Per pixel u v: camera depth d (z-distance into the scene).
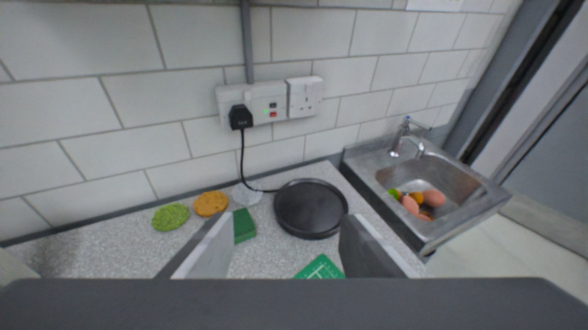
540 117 1.437
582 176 1.366
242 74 0.464
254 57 0.455
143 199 0.532
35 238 0.473
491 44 0.779
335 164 0.786
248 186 0.579
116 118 0.410
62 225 0.481
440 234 0.557
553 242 1.607
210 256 0.071
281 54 0.476
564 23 1.517
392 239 0.507
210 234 0.076
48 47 0.320
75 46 0.332
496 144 1.689
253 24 0.419
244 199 0.557
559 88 1.332
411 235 0.571
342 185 0.633
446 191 0.831
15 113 0.345
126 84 0.387
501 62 0.810
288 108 0.533
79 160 0.423
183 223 0.500
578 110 1.272
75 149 0.410
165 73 0.403
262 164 0.634
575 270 1.446
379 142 0.803
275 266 0.443
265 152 0.614
